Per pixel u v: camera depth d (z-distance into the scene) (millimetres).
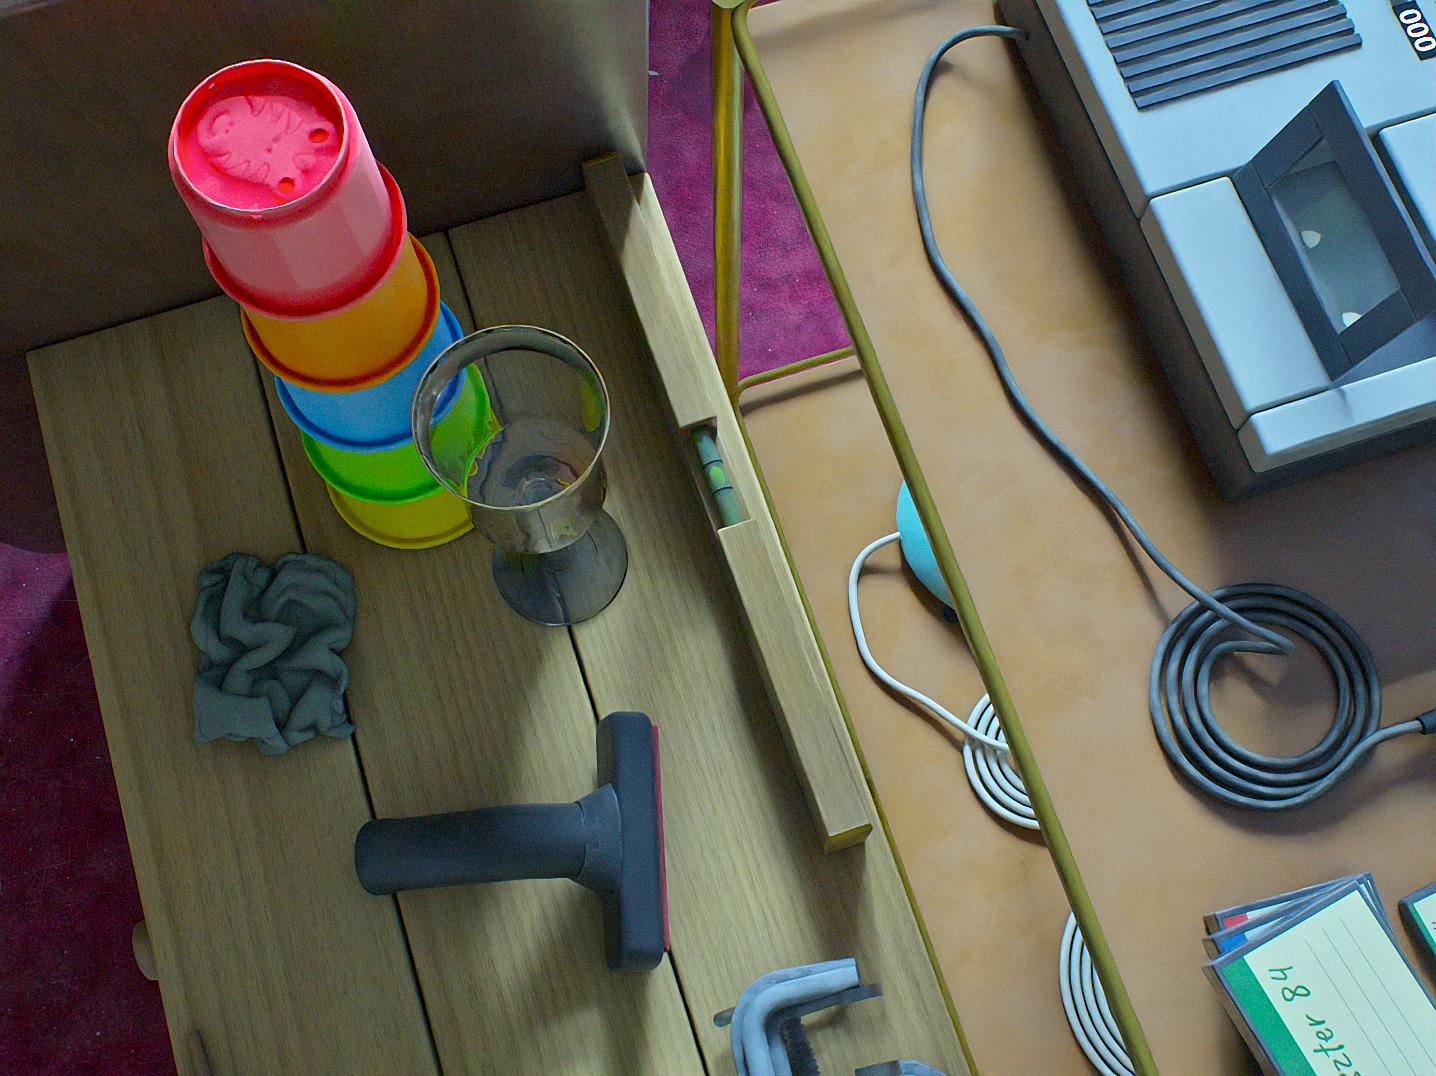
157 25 624
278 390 747
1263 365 668
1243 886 668
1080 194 770
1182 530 717
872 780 1162
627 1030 794
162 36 633
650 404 898
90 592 866
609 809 786
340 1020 796
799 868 818
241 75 572
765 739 839
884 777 1177
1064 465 727
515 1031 794
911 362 743
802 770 793
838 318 1519
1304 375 666
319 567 857
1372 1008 607
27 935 1345
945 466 727
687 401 845
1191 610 700
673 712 844
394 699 846
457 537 870
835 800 779
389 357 676
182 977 803
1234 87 709
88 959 1339
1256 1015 606
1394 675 696
